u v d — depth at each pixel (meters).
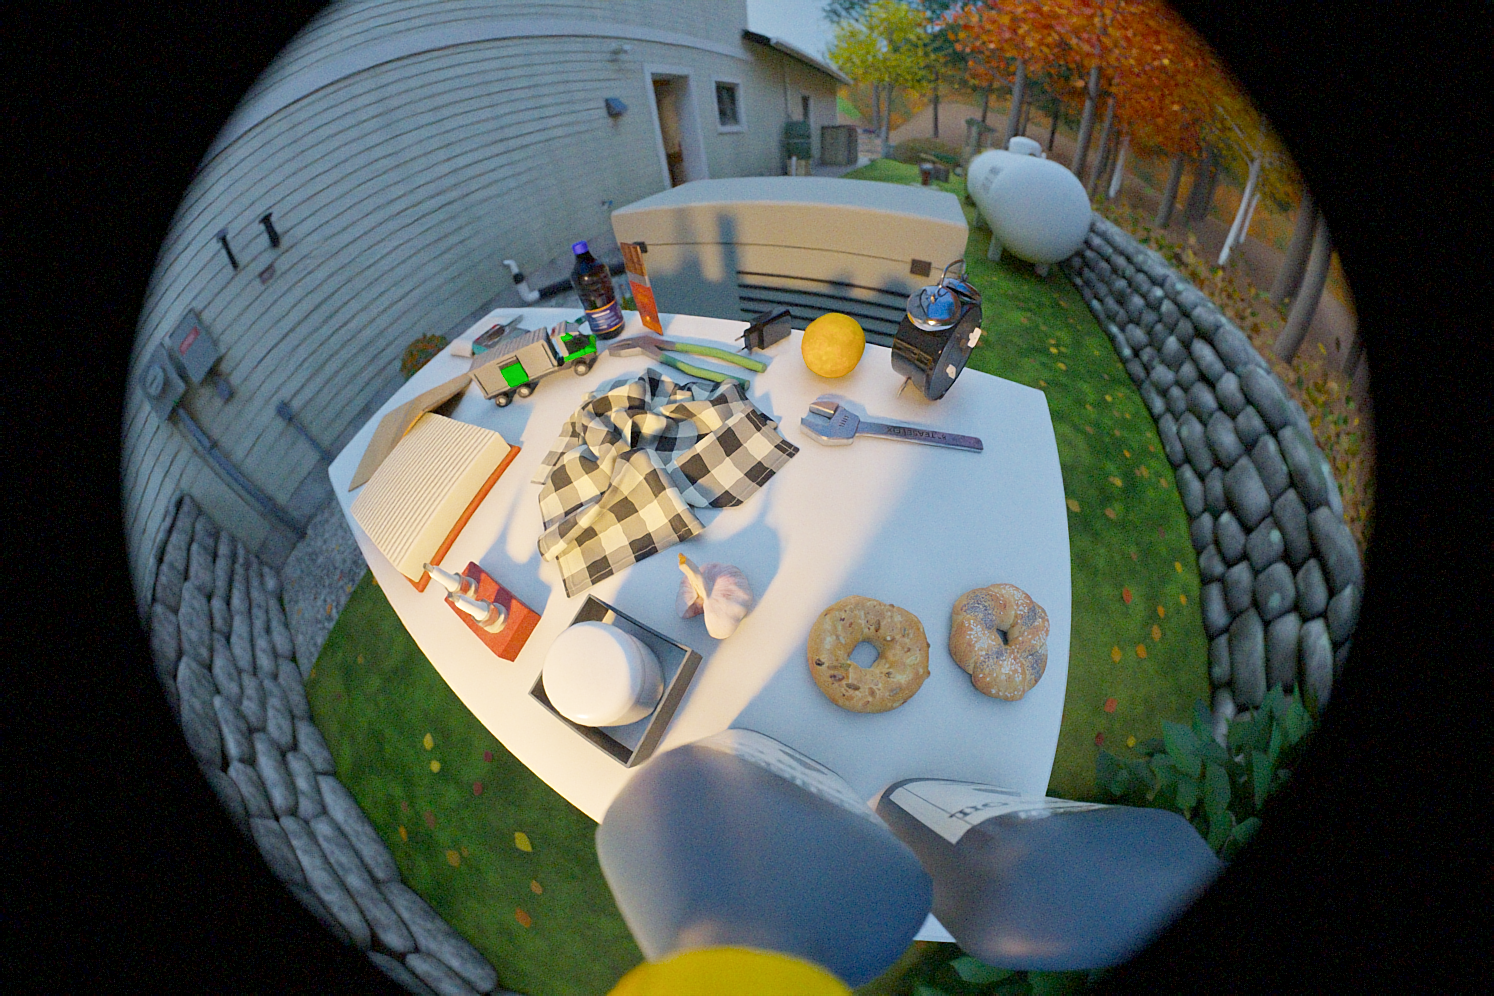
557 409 0.444
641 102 2.691
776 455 0.356
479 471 0.351
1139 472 1.063
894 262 0.888
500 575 0.294
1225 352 0.658
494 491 0.362
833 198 0.878
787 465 0.348
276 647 0.654
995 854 0.054
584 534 0.310
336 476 0.431
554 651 0.185
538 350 0.437
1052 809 0.067
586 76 1.981
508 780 0.651
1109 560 0.878
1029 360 1.601
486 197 1.915
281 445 1.070
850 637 0.222
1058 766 0.541
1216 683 0.421
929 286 0.298
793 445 0.362
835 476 0.335
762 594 0.270
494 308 2.436
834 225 0.874
